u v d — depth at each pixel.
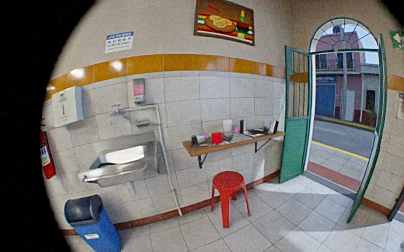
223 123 1.251
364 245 0.682
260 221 1.243
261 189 1.761
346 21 0.979
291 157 1.811
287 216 1.273
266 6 1.214
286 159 1.773
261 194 1.661
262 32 1.299
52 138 0.407
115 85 0.719
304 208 1.350
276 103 1.667
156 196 1.110
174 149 1.125
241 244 0.992
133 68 0.766
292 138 1.719
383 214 0.897
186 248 0.915
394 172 0.832
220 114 1.291
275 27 1.374
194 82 1.077
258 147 1.673
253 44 1.263
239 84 1.319
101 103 0.684
